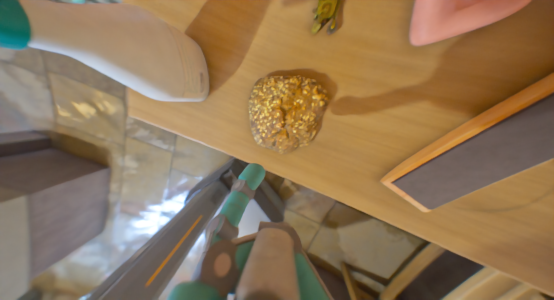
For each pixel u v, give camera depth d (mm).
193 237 615
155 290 478
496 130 188
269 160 268
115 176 1407
